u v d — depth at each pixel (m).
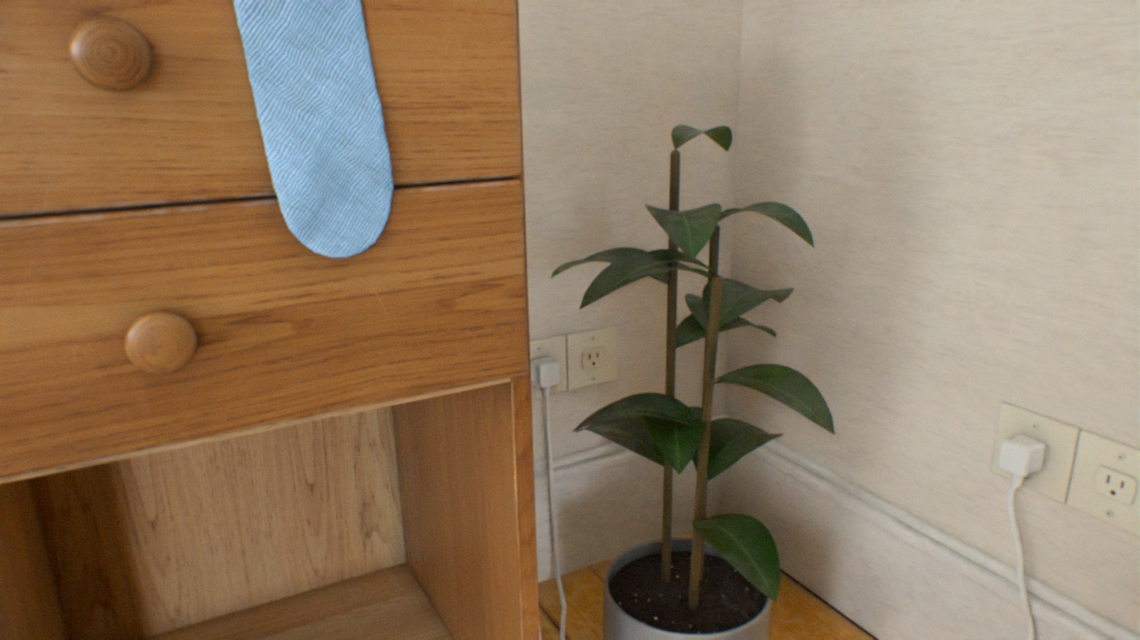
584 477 1.172
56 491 0.831
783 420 1.172
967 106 0.839
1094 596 0.800
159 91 0.449
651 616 0.859
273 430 0.923
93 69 0.408
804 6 1.013
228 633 0.919
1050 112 0.764
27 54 0.416
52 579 0.838
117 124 0.443
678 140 0.779
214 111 0.464
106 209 0.468
